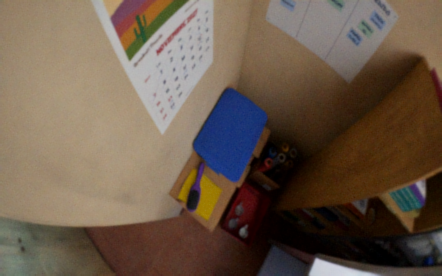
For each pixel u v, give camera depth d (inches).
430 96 7.64
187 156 34.94
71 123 7.69
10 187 3.61
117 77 10.14
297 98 37.97
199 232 58.52
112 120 11.36
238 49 33.74
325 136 39.20
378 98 21.30
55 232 33.89
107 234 54.98
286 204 48.81
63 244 33.90
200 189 33.72
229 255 55.65
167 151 24.19
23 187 4.65
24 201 4.73
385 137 16.83
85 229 54.11
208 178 35.08
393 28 12.48
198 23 16.17
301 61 30.35
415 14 7.88
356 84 23.90
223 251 56.18
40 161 5.86
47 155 6.35
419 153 8.62
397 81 16.12
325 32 22.56
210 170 35.79
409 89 12.54
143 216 25.79
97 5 6.23
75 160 8.86
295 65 32.07
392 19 11.84
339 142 32.86
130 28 9.17
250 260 54.91
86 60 7.22
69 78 6.55
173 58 15.33
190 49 17.32
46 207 6.75
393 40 13.46
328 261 21.48
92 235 53.72
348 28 18.93
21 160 4.41
